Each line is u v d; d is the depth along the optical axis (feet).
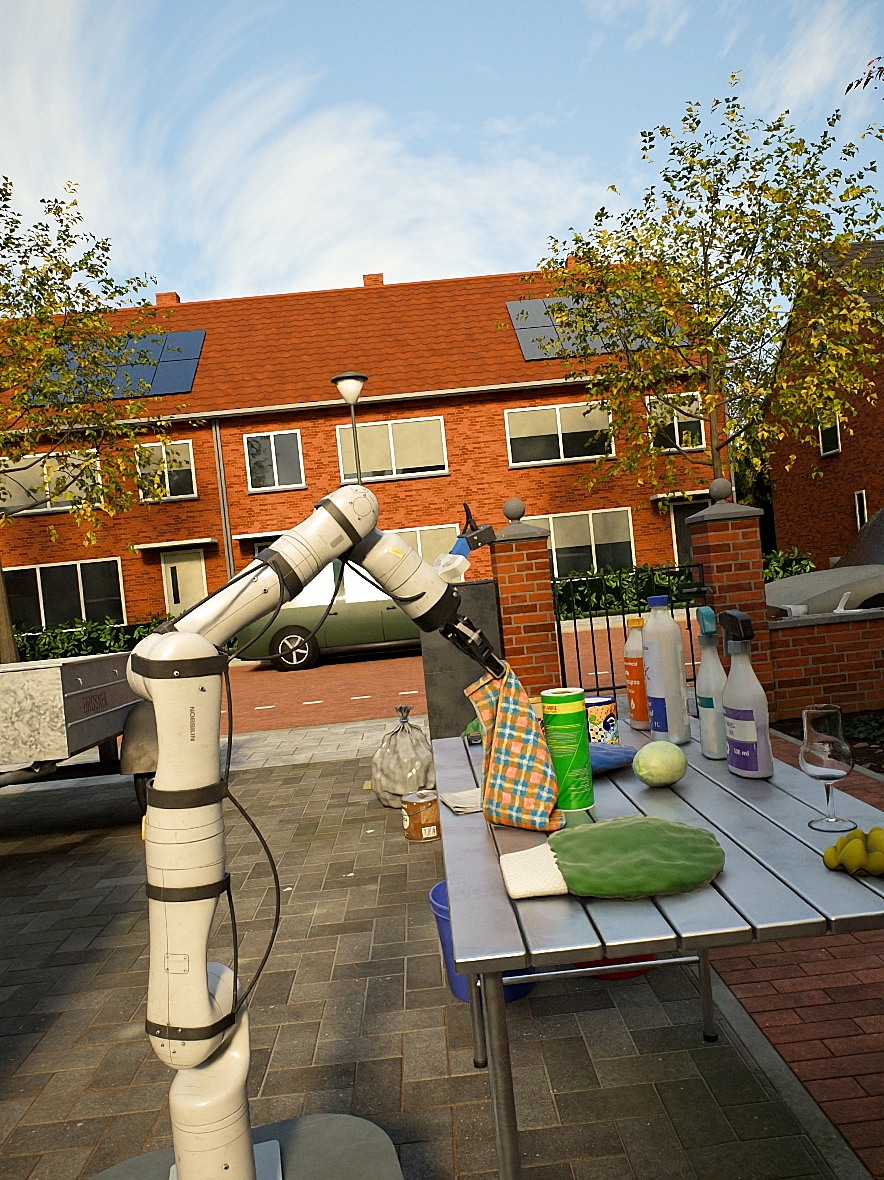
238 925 9.538
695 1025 6.618
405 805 11.975
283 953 8.687
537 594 17.286
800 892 3.054
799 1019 6.562
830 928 2.833
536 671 17.309
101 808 15.786
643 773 4.507
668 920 2.951
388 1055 6.625
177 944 3.300
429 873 10.600
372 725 21.989
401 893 10.019
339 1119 4.281
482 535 4.091
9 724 11.436
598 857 3.302
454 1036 6.805
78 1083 6.671
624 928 2.895
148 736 13.487
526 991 7.348
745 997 6.966
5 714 11.437
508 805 4.099
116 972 8.624
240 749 20.420
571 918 3.019
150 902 3.357
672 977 7.402
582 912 3.061
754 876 3.236
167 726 3.252
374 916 9.413
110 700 13.169
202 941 3.318
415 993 7.577
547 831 4.013
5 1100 6.540
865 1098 5.567
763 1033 6.441
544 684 17.318
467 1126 5.684
